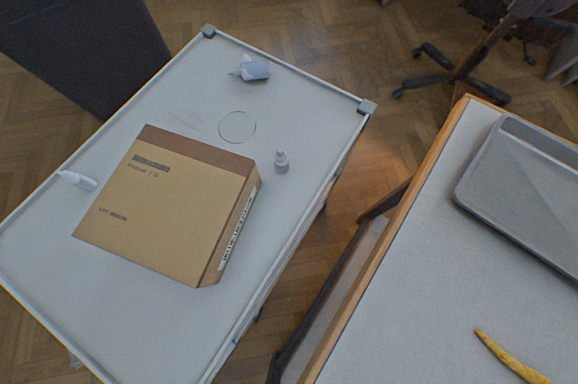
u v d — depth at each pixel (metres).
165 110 0.451
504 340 0.319
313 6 1.797
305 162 0.411
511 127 0.415
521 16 0.769
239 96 0.461
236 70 0.453
